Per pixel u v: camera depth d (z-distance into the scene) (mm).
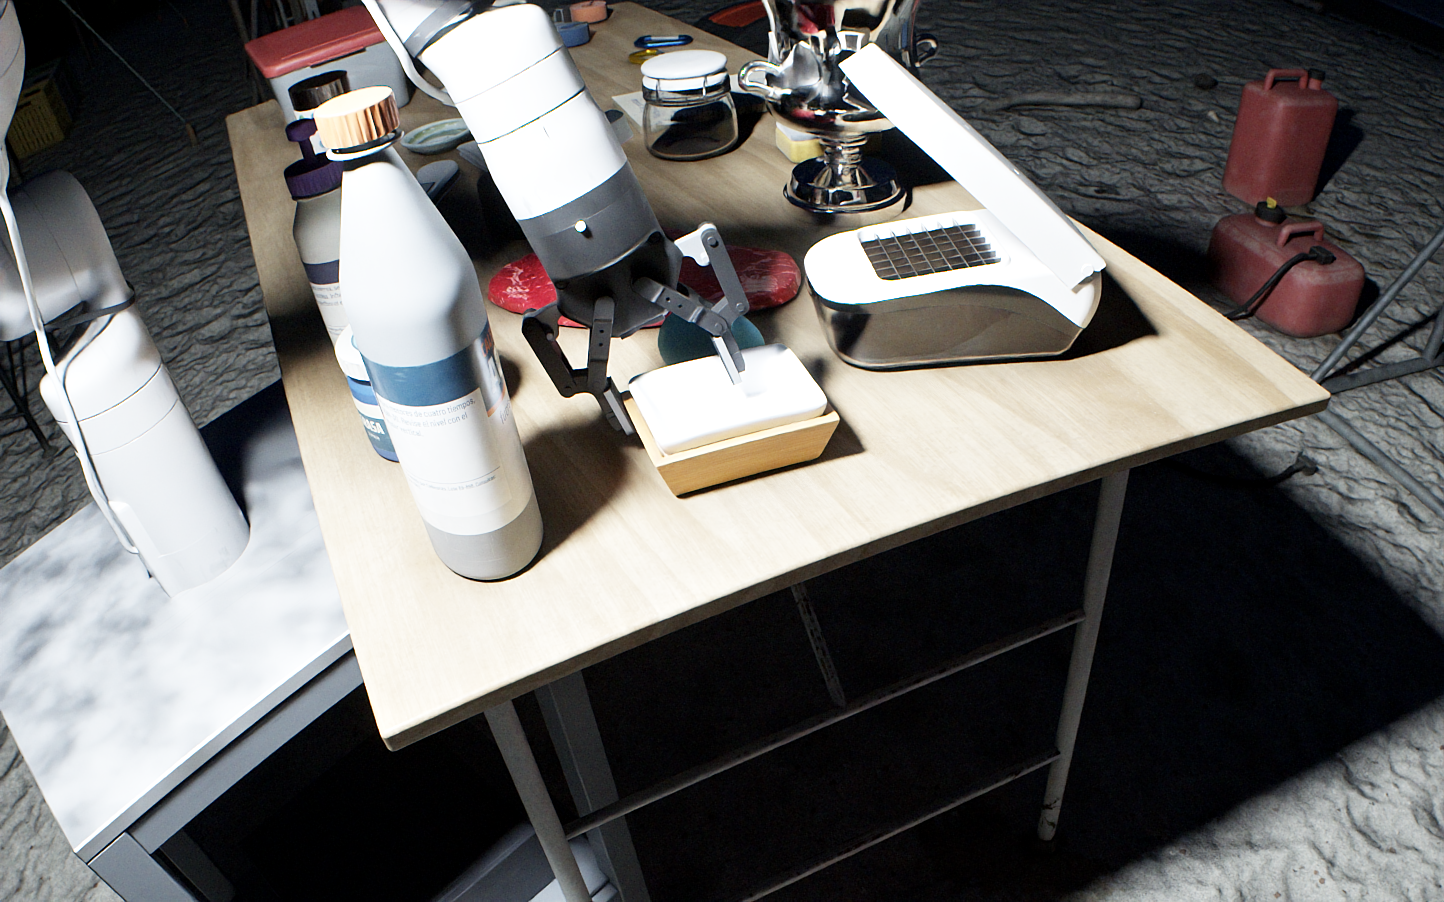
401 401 474
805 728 948
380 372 463
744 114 1013
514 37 407
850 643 1577
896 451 638
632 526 607
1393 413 1927
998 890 1342
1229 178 2503
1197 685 1516
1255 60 3449
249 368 2194
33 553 771
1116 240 2337
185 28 5407
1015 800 1415
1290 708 1489
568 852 911
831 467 630
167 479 640
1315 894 1320
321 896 1082
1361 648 1555
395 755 1180
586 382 598
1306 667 1533
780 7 659
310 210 596
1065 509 1737
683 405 632
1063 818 1397
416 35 404
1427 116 3197
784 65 707
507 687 550
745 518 606
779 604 1628
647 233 515
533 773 815
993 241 645
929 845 1382
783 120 749
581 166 467
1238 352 708
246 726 655
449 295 432
